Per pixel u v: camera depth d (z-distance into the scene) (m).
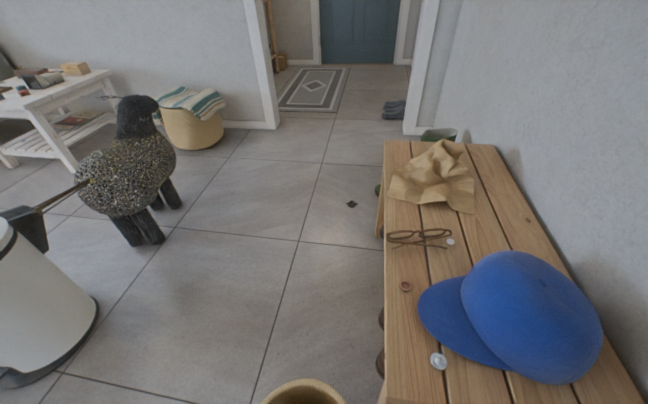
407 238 0.593
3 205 1.484
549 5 0.655
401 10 2.724
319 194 1.412
